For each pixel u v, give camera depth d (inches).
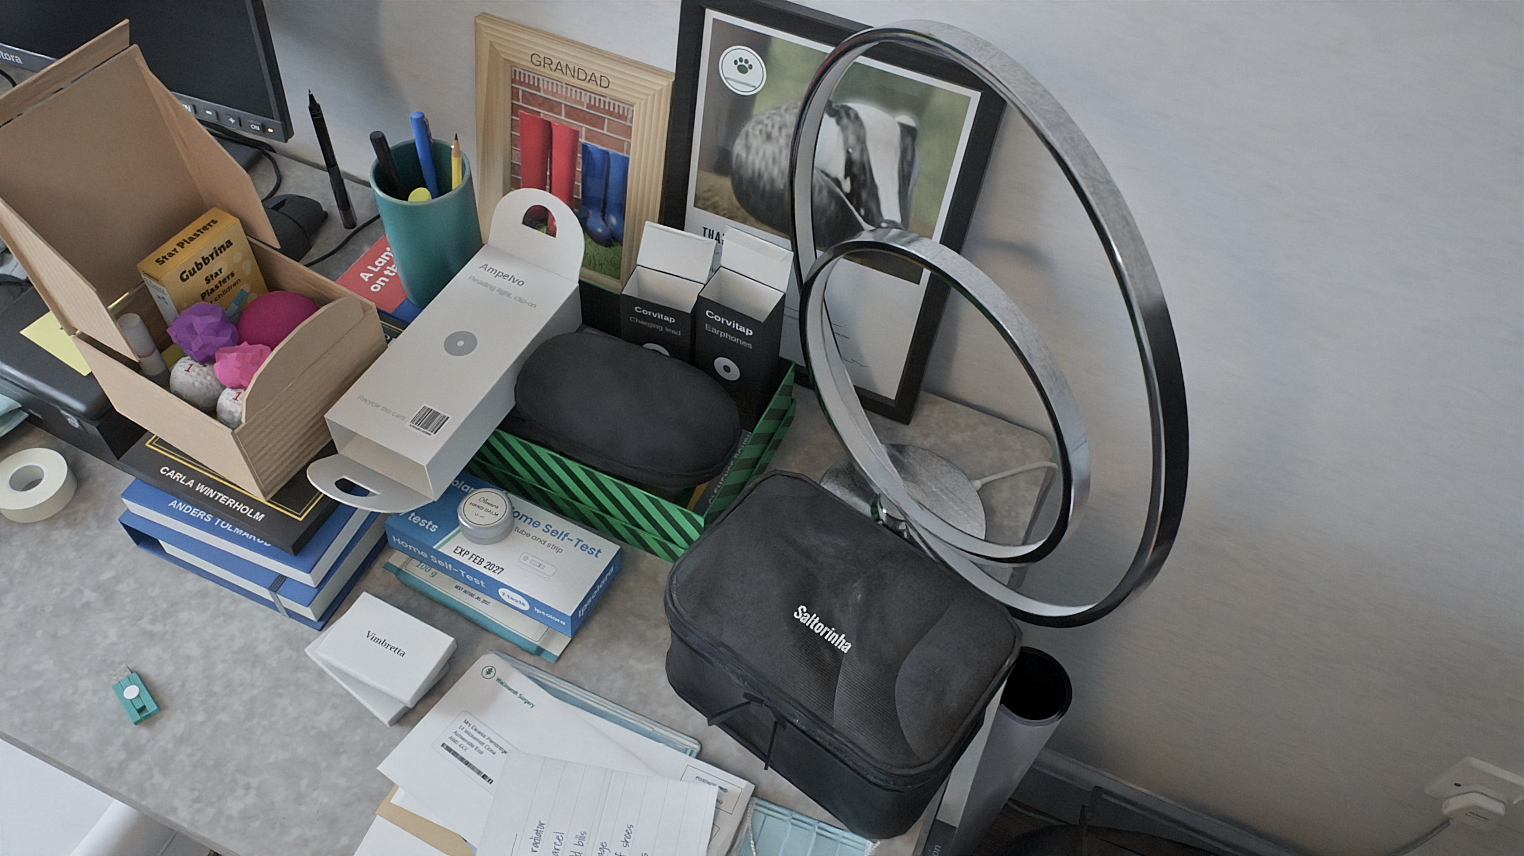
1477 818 45.19
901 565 30.59
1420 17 25.92
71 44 37.01
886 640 29.28
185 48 35.54
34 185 29.27
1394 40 26.50
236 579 34.23
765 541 30.80
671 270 35.45
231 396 31.66
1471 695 41.92
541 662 33.74
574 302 36.41
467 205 36.29
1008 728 44.85
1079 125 31.48
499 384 33.93
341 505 33.64
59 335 35.97
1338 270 31.45
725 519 31.28
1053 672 45.94
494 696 32.52
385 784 31.40
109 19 35.73
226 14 34.09
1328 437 35.87
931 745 27.72
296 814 30.80
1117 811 58.51
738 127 35.13
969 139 32.26
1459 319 31.02
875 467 36.39
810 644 29.06
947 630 29.51
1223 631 45.18
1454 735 43.99
